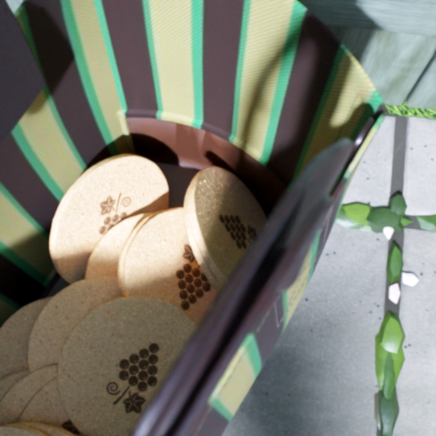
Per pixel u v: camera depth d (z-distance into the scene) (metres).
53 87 0.424
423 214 0.612
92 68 0.446
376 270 0.601
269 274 0.170
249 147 0.521
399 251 0.600
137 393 0.512
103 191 0.529
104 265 0.539
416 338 0.589
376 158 0.622
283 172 0.514
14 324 0.544
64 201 0.510
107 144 0.550
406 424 0.573
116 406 0.509
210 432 0.329
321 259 0.602
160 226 0.541
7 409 0.505
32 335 0.518
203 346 0.154
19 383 0.507
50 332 0.521
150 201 0.567
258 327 0.300
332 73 0.351
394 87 0.546
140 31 0.420
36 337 0.519
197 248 0.509
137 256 0.528
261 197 0.595
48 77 0.409
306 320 0.590
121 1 0.391
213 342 0.160
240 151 0.539
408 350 0.586
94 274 0.535
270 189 0.561
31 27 0.350
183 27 0.406
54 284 0.588
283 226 0.184
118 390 0.510
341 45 0.327
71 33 0.395
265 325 0.312
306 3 0.405
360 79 0.328
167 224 0.544
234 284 0.151
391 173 0.620
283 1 0.336
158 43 0.430
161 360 0.516
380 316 0.593
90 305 0.528
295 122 0.432
